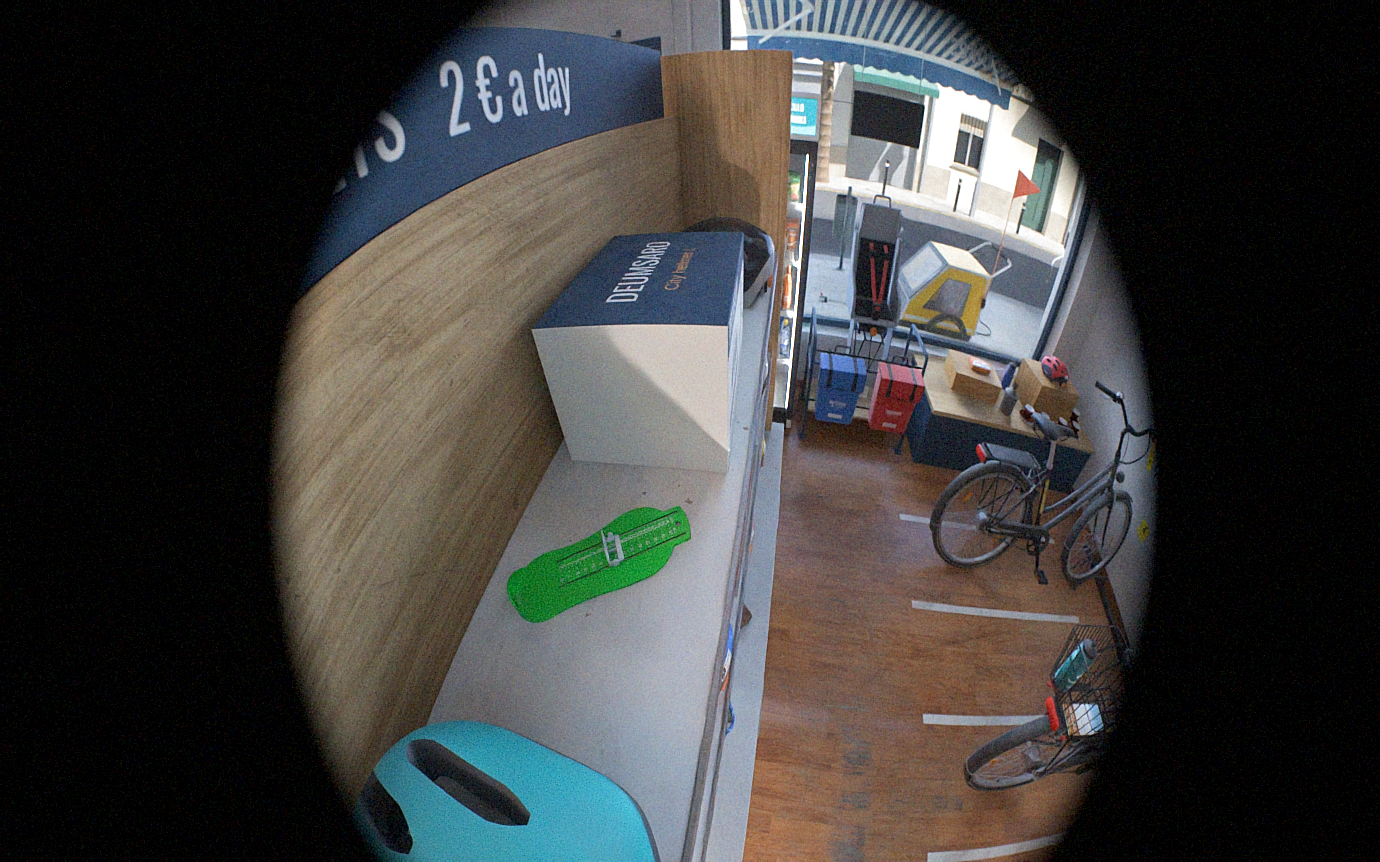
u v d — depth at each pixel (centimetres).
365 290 20.1
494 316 36.0
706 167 90.3
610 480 48.4
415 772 16.6
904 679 166.7
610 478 48.6
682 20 162.6
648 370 40.1
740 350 63.2
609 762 28.7
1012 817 118.0
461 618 35.0
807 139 154.8
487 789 18.0
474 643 34.8
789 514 232.2
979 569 199.5
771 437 141.0
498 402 38.7
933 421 230.5
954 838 119.8
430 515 30.2
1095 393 198.2
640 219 71.1
